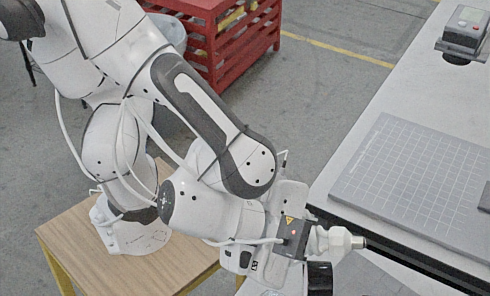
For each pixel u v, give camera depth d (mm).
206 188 838
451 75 1664
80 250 1210
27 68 3064
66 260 1189
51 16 732
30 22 724
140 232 1166
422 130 1431
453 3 2034
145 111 1021
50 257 1301
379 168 1319
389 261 1131
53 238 1235
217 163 772
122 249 1194
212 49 2724
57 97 991
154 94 733
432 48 1784
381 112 1490
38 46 852
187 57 2858
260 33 3177
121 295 1124
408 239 1176
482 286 1109
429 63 1715
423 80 1642
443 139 1404
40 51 858
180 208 798
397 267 1119
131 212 1116
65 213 1292
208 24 2628
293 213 946
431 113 1517
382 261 1131
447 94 1588
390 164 1330
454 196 1250
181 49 2580
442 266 1137
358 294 1068
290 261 959
